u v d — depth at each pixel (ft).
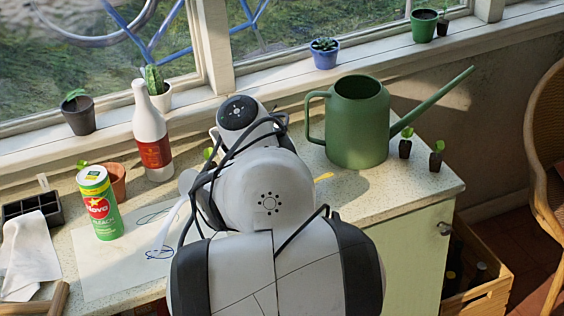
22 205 4.984
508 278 6.538
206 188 2.937
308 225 2.084
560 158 7.051
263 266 1.934
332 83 5.796
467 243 7.220
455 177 5.141
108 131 5.255
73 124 5.126
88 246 4.775
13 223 4.751
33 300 4.402
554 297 6.525
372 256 1.990
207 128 5.650
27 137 5.257
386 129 5.164
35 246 4.790
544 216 5.921
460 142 7.197
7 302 4.402
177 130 5.538
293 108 5.972
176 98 5.587
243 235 2.063
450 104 6.773
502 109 7.151
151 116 4.941
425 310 6.055
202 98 5.562
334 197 5.040
